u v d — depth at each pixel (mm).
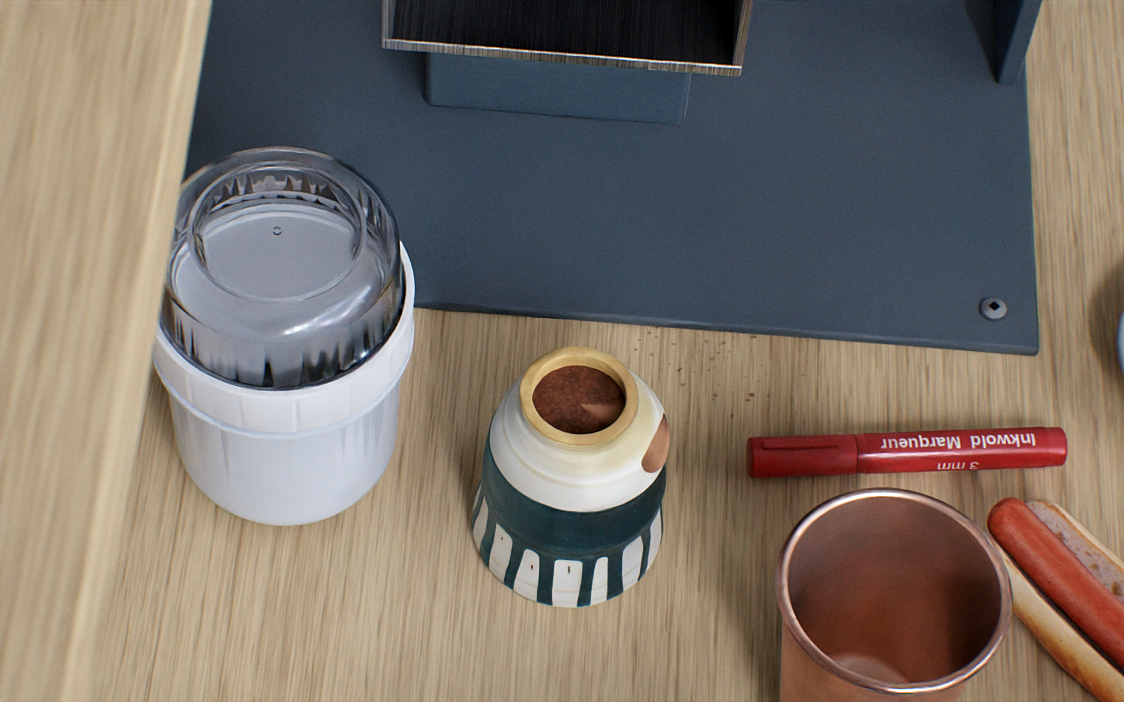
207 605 1138
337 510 1144
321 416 1069
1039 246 1267
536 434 1079
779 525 1175
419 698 1119
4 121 489
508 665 1130
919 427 1207
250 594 1142
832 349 1228
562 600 1141
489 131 1280
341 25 1311
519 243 1244
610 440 1077
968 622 1071
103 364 461
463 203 1255
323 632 1134
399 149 1271
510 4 1093
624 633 1141
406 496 1173
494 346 1219
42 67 497
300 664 1125
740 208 1262
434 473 1180
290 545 1156
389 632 1136
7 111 490
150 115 492
